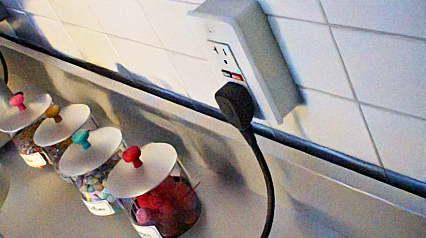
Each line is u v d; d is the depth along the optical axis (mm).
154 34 802
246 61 589
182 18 715
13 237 930
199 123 788
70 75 1077
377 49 500
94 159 820
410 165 569
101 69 1053
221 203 801
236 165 779
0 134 1135
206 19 594
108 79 989
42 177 1028
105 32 926
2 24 1359
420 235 561
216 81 755
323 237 690
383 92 530
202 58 743
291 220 729
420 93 496
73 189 964
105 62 1014
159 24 770
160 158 759
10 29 1336
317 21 534
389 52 492
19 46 1270
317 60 572
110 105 1016
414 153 553
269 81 606
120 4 820
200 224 787
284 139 721
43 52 1257
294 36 574
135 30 839
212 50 622
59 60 1129
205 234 769
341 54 539
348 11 496
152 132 944
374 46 500
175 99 892
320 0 513
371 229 623
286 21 568
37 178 1032
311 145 683
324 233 694
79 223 891
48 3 1037
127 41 885
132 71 948
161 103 864
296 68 606
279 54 606
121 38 899
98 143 843
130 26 842
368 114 566
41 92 1288
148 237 776
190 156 886
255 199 781
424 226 547
